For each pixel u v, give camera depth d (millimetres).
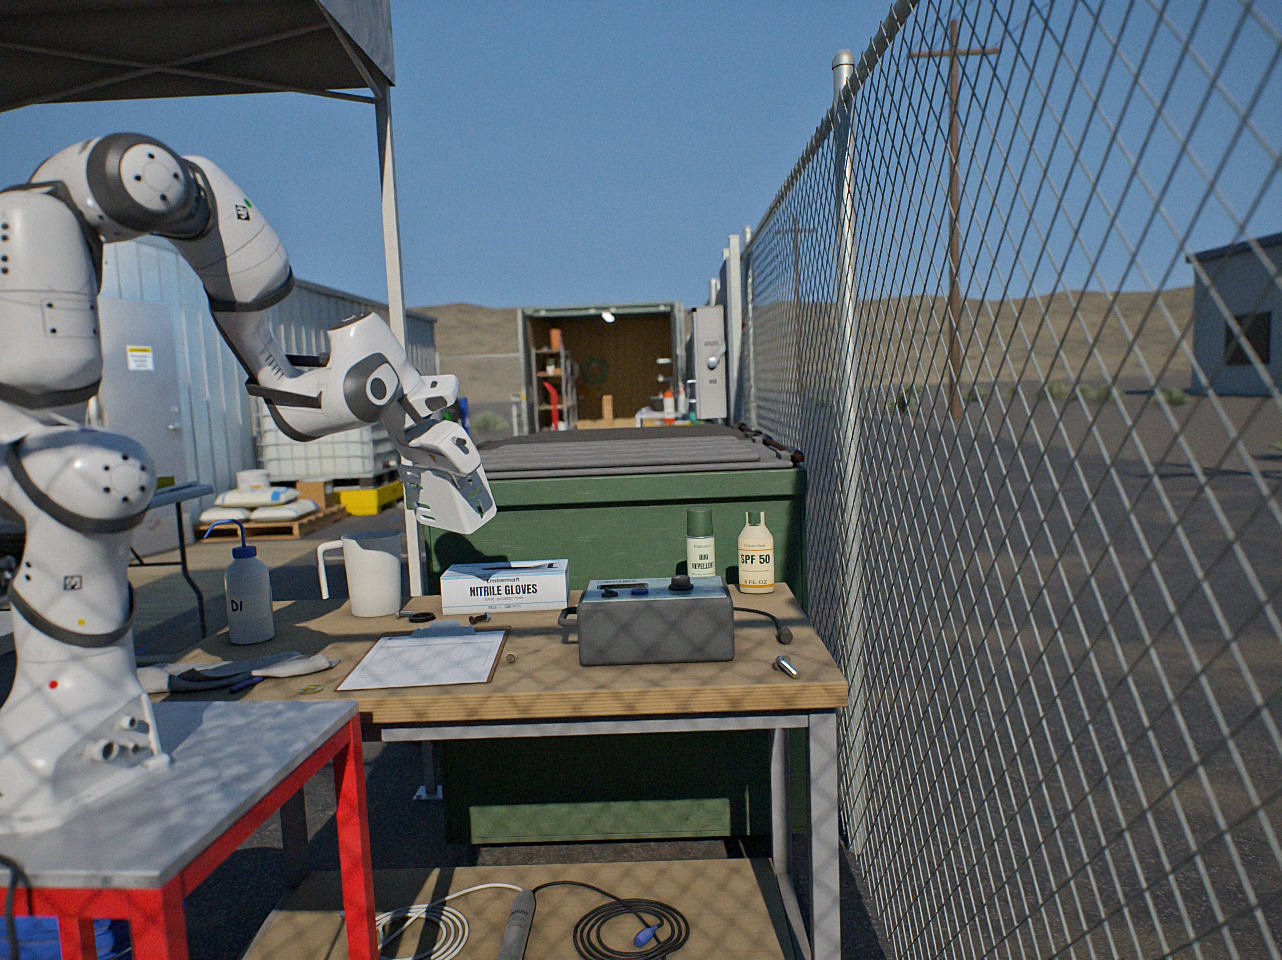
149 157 970
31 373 946
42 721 944
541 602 1779
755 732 2204
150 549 7209
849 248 2127
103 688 993
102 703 986
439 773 2880
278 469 9291
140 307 7148
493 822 2241
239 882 2279
